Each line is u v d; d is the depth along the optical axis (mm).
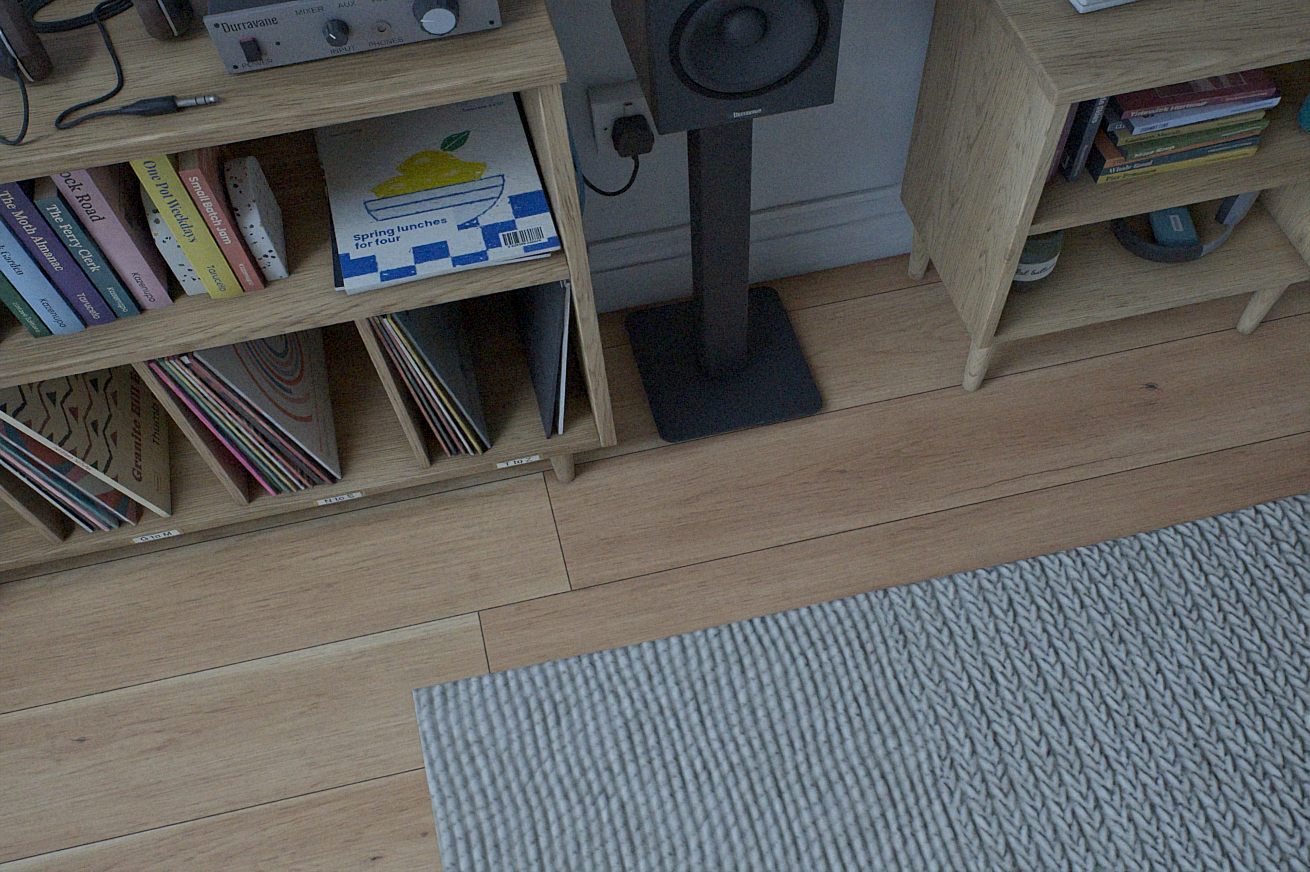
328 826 1429
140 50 1018
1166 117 1342
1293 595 1532
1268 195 1668
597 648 1539
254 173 1181
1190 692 1467
